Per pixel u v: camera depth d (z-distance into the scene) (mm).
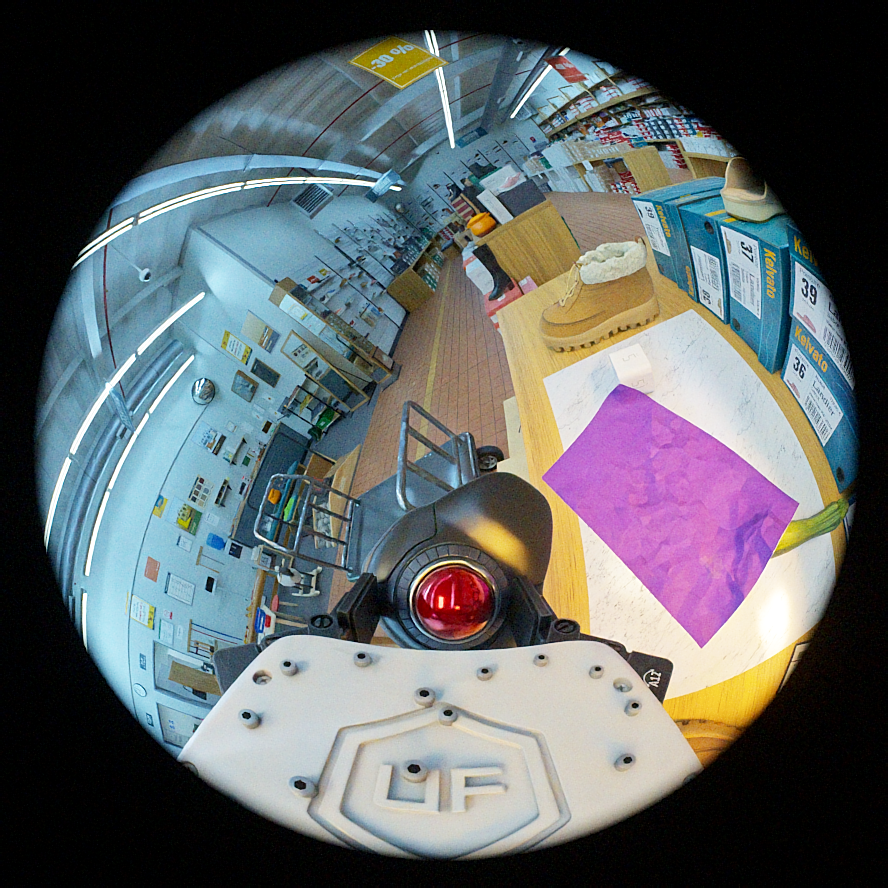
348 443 3442
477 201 1484
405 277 4452
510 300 1679
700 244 156
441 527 146
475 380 2077
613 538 249
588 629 211
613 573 228
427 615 91
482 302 2861
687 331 268
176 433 3103
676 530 196
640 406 294
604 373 366
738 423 172
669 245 238
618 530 249
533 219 1413
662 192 171
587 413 359
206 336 2888
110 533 1302
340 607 81
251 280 2308
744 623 77
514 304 684
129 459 2050
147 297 1291
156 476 2540
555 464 359
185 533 2764
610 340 385
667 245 243
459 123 3574
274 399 4265
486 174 1628
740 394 176
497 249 1680
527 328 578
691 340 259
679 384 259
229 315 2676
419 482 1413
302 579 2311
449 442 1411
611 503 272
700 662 94
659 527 213
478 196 1323
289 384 3958
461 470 1238
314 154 2151
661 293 331
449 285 4393
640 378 271
